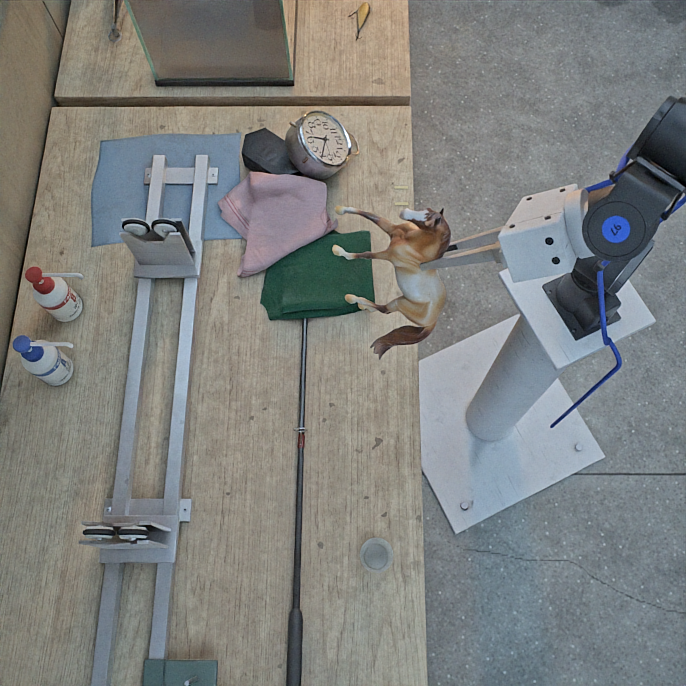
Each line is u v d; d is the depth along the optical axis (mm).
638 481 1781
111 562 932
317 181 1127
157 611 919
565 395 1846
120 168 1172
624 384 1868
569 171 2093
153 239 1047
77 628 932
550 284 1091
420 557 959
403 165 1171
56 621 935
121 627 932
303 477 997
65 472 1002
